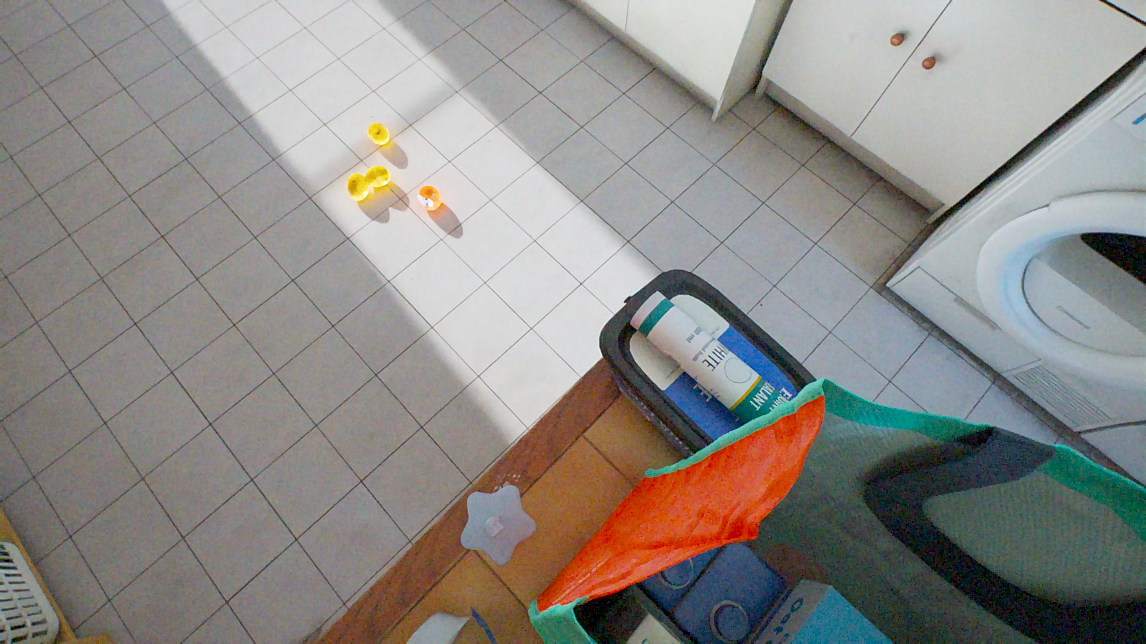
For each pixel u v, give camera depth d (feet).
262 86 6.182
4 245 5.478
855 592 1.913
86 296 5.284
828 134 5.893
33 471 4.713
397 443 4.794
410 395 4.944
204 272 5.373
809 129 5.970
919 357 5.066
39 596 4.175
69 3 6.629
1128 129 3.016
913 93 4.724
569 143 5.907
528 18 6.541
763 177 5.755
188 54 6.347
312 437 4.813
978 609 1.567
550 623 1.271
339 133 5.955
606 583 1.148
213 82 6.202
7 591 3.971
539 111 6.057
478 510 1.944
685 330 1.936
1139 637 1.175
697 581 1.634
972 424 1.106
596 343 5.115
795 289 5.306
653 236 5.510
